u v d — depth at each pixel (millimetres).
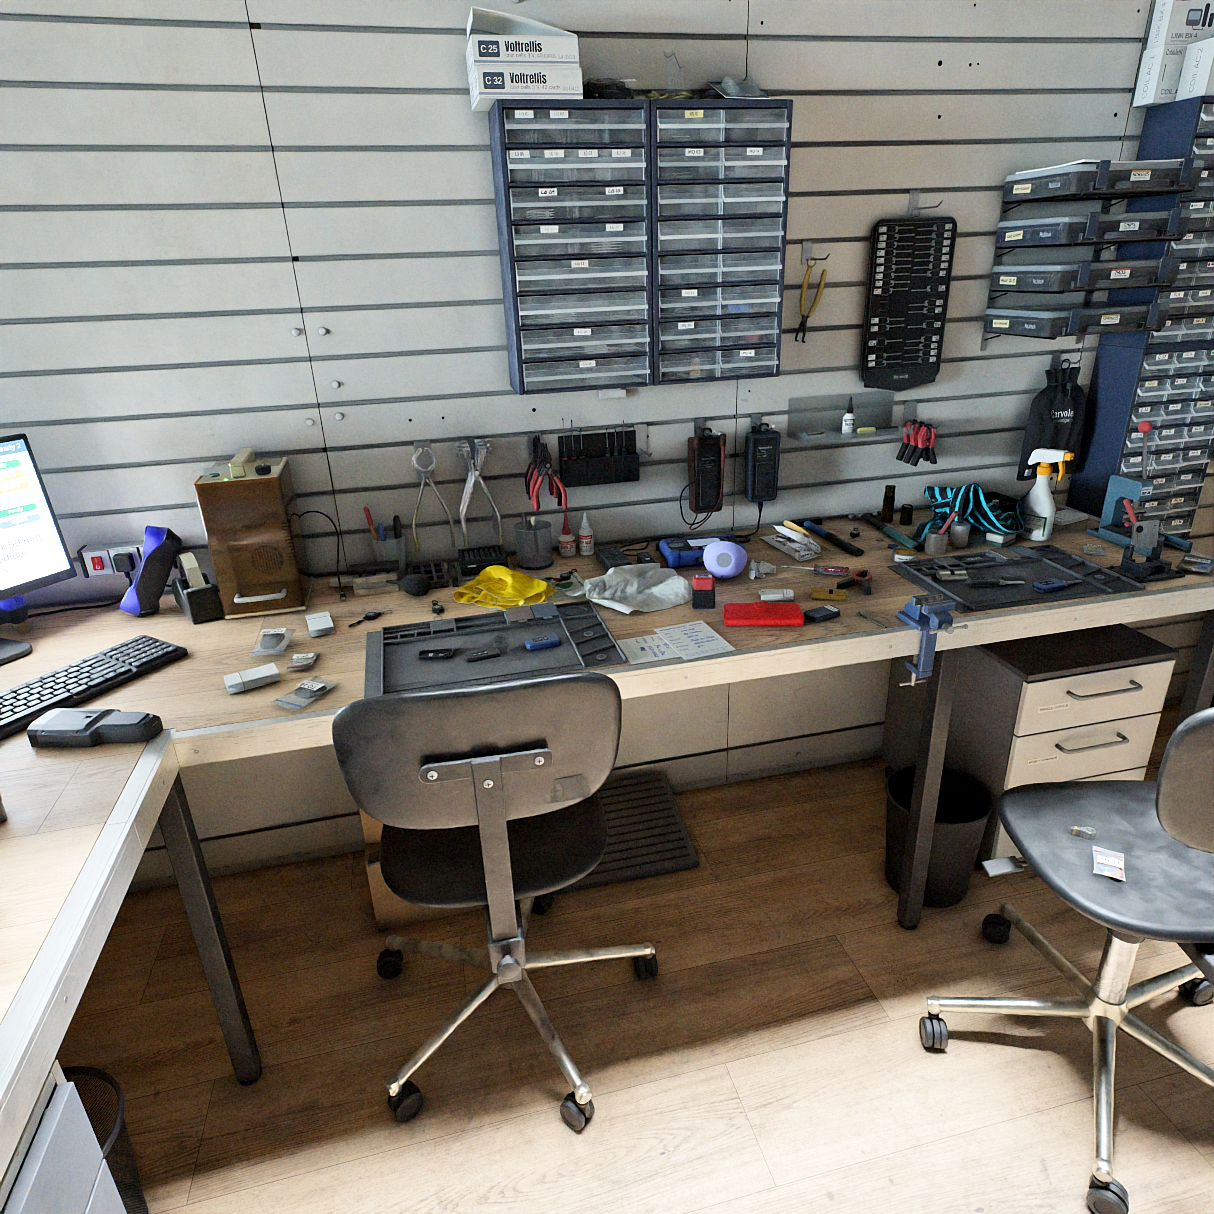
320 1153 1520
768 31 1765
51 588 1842
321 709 1383
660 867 2158
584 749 1247
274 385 1793
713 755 2468
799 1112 1558
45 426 1720
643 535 2139
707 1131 1530
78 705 1428
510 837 1547
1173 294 2079
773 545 2064
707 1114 1560
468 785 1221
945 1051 1665
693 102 1645
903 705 2340
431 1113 1581
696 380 1862
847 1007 1767
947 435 2256
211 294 1700
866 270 2014
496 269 1812
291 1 1554
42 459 1741
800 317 2019
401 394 1863
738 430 2092
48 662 1591
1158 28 1932
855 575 1817
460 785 1219
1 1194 797
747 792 2476
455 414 1908
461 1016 1634
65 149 1565
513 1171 1476
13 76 1501
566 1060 1551
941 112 1916
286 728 1354
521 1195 1439
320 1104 1607
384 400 1869
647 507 2112
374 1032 1751
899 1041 1688
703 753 2469
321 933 2015
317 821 2229
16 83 1514
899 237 1983
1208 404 2233
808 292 2000
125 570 1799
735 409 2068
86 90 1532
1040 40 1919
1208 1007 1744
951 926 1966
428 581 1829
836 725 2539
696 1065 1653
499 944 1342
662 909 2046
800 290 1993
